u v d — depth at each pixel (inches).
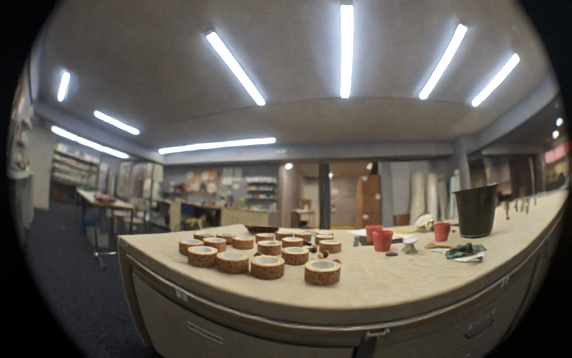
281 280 17.98
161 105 82.19
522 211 15.49
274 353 11.47
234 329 13.61
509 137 74.50
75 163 124.23
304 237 40.27
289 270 21.45
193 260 18.88
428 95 64.95
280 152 149.50
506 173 141.83
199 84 68.91
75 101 50.32
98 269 34.65
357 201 180.53
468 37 25.40
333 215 306.20
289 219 195.69
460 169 100.06
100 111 72.75
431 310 8.67
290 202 202.76
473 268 9.73
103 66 39.16
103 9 15.17
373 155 130.07
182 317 14.77
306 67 60.91
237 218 136.63
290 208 201.92
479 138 85.58
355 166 228.39
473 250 13.49
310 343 11.73
